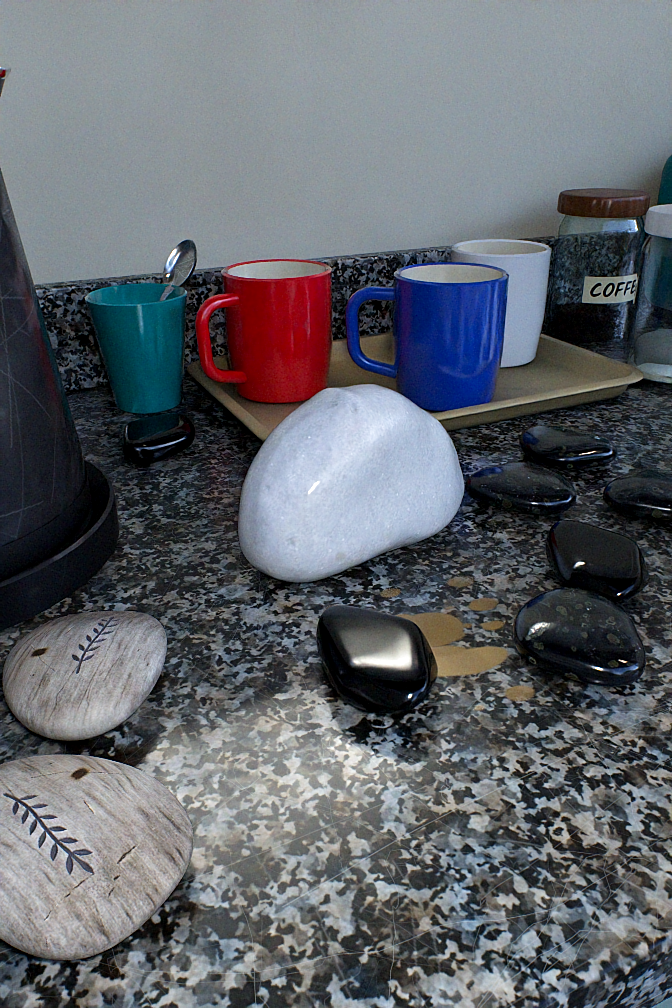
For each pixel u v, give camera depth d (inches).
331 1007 7.89
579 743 11.05
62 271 23.96
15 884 8.23
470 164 28.05
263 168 25.18
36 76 21.73
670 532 16.31
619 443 20.49
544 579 14.79
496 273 22.21
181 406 23.41
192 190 24.57
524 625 12.53
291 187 25.78
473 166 28.12
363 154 26.33
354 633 12.14
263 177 25.29
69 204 23.32
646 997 8.72
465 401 21.96
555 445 18.82
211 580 14.92
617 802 10.12
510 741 11.10
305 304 21.72
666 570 15.02
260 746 11.08
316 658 12.80
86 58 22.04
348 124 25.73
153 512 17.41
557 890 9.01
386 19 24.91
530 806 10.08
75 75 22.09
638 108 29.95
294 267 23.82
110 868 8.48
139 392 22.40
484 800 10.18
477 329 21.01
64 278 24.06
